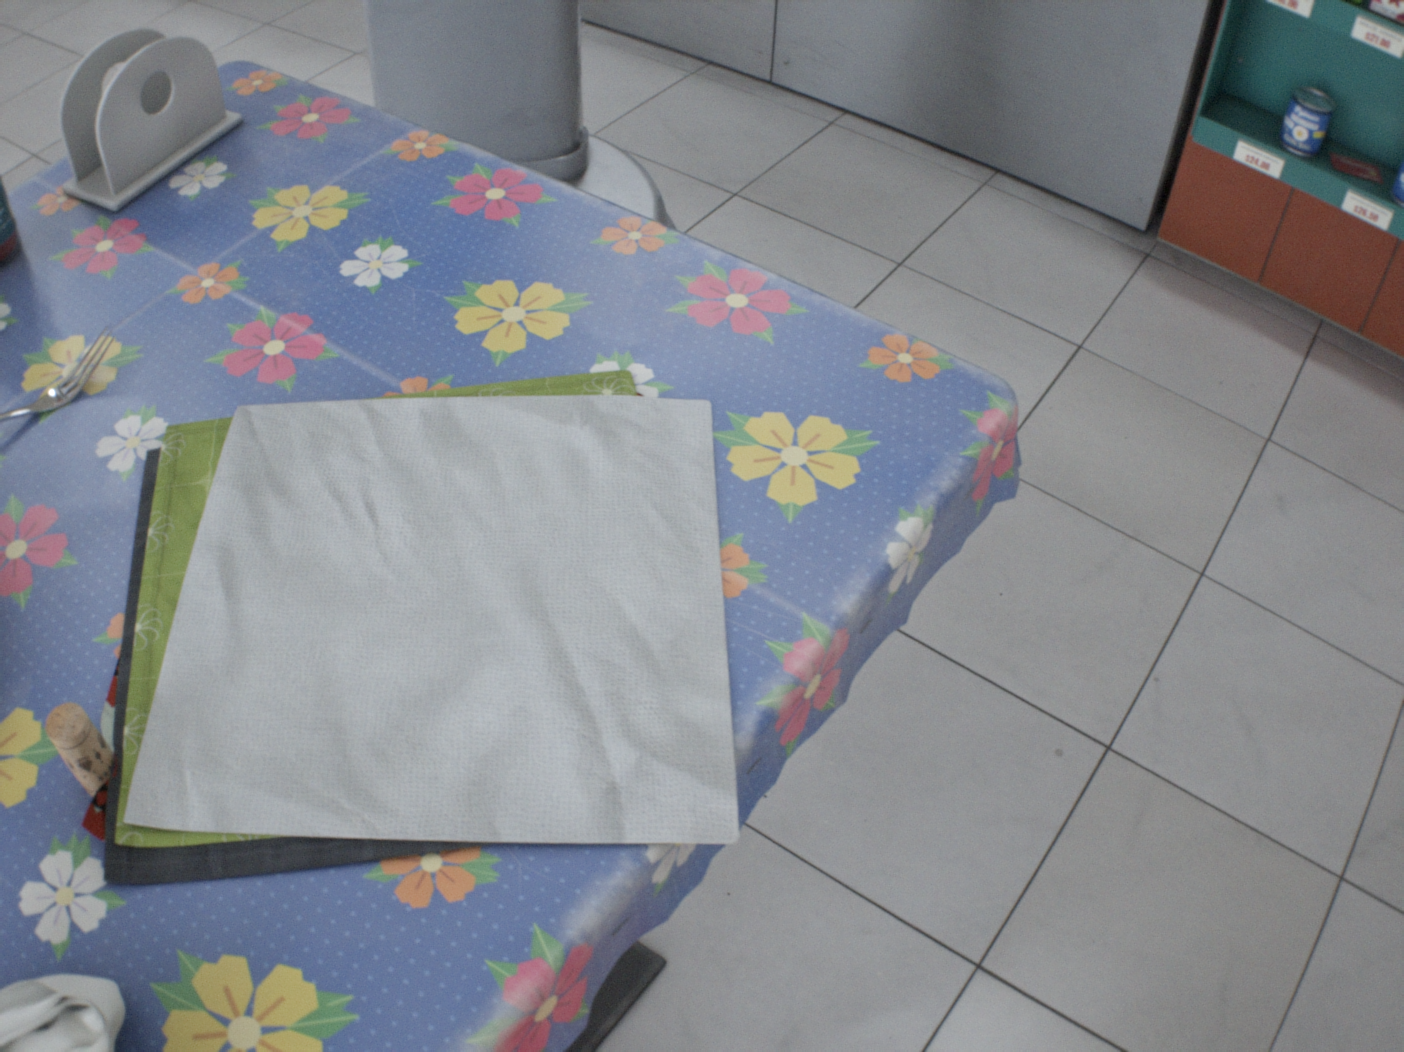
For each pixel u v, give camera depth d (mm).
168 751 499
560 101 1537
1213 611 1529
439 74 1488
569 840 484
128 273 727
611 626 553
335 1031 429
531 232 754
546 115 1545
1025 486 1664
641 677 535
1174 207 2001
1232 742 1398
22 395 652
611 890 474
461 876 475
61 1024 399
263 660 533
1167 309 1942
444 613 554
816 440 639
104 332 689
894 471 626
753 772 547
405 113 1536
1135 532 1615
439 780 498
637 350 682
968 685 1448
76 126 764
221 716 513
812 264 1975
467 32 1442
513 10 1422
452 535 585
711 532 594
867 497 614
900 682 1449
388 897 467
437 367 669
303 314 699
